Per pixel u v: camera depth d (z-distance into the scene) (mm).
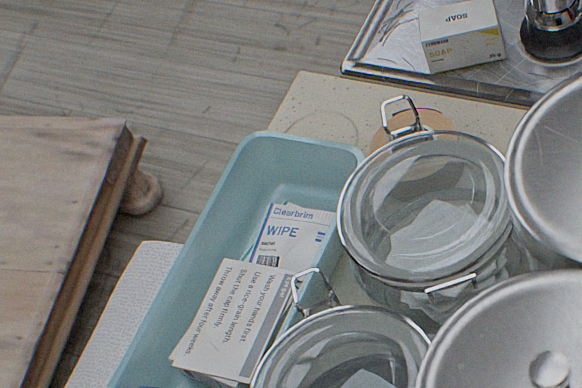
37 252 1774
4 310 1729
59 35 2278
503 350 451
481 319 460
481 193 608
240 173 721
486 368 448
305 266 704
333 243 686
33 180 1852
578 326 449
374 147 721
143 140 1926
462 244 592
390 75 779
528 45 765
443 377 450
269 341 663
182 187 2013
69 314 1763
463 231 598
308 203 739
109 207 1856
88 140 1872
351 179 630
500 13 791
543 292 461
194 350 669
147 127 2104
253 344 663
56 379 1861
